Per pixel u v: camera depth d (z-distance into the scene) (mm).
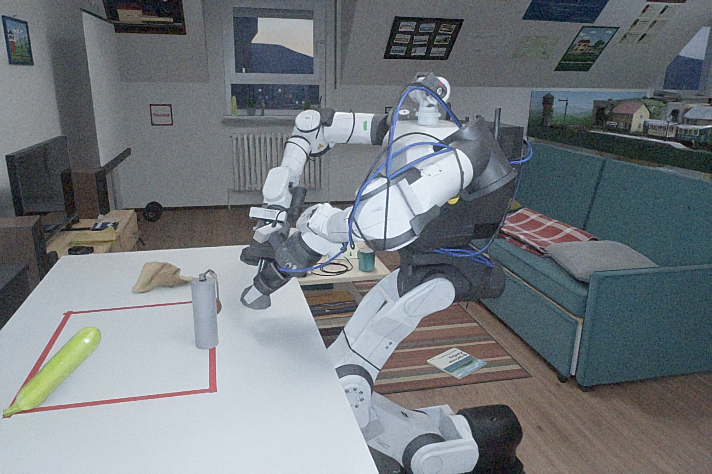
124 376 1148
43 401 1057
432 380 2449
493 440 1585
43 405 1045
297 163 1513
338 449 935
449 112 1133
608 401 2320
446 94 1252
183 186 5388
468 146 1070
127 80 4989
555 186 3598
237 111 5343
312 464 897
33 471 872
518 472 1622
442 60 5358
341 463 901
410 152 1232
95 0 4228
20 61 2866
